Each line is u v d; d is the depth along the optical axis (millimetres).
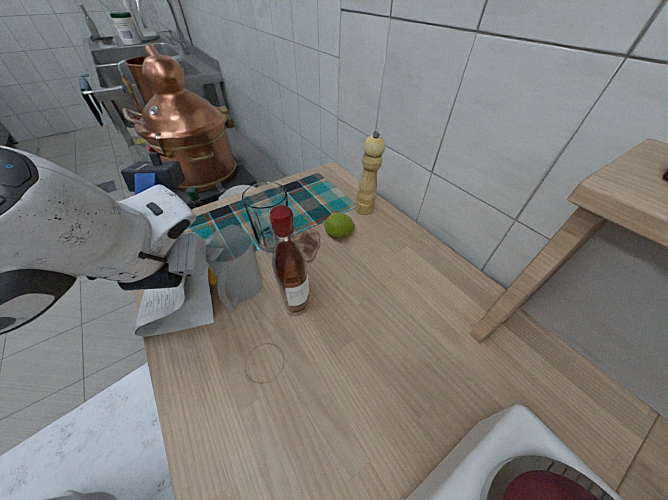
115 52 2059
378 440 374
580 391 418
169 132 891
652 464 357
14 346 1360
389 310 515
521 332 485
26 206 186
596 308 409
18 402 1186
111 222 251
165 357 453
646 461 359
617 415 396
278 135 1256
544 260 319
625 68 316
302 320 500
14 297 214
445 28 463
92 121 3160
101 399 572
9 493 470
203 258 403
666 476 349
